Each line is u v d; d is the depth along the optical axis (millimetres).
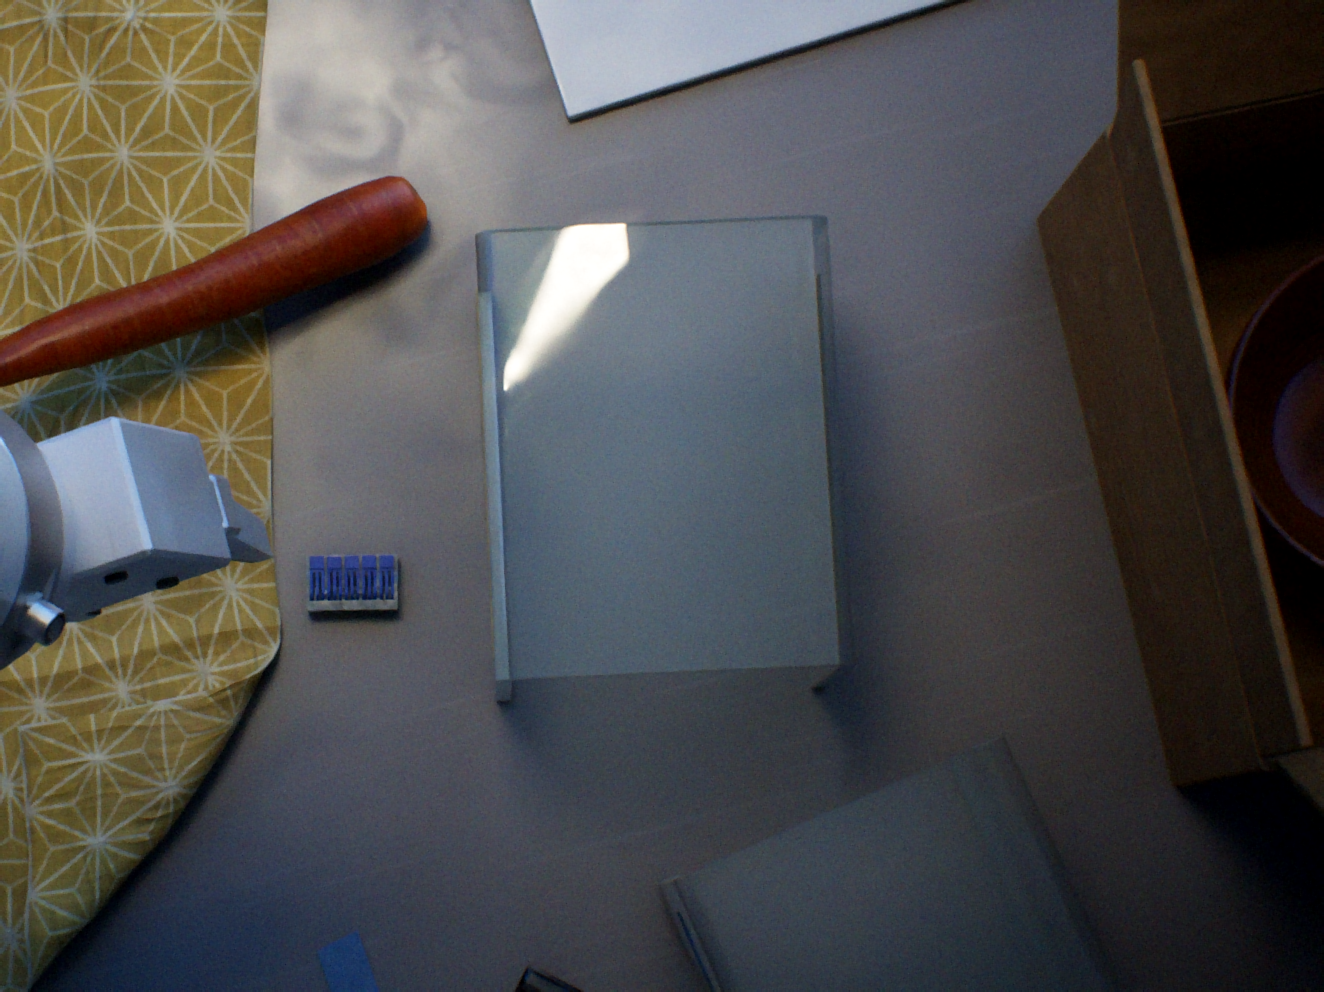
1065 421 1086
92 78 1109
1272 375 1059
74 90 1109
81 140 1106
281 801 1070
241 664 1075
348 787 1070
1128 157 931
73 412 1091
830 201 1099
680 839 1066
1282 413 1063
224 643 1077
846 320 1092
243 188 1102
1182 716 1029
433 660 1076
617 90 1101
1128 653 1073
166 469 815
